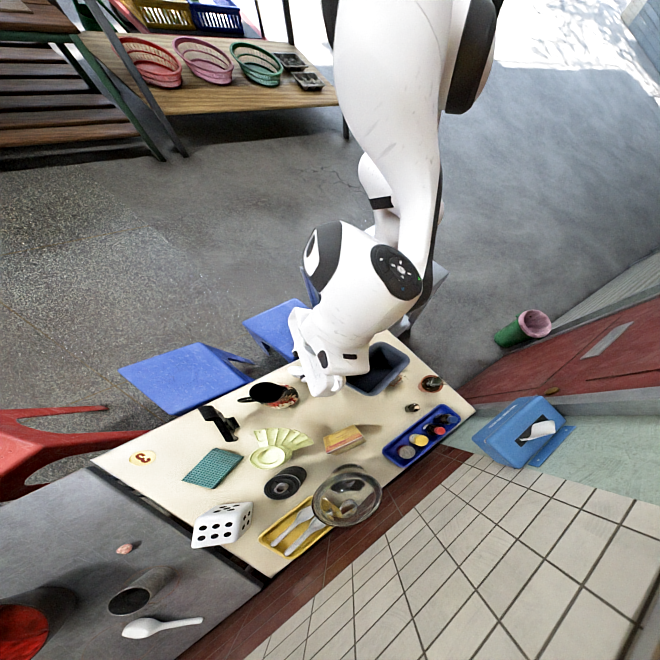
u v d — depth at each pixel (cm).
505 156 238.5
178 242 128.5
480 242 204.9
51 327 105.9
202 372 84.8
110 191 122.4
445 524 45.9
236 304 132.5
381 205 60.7
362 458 73.4
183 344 121.0
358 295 22.7
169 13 130.9
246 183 146.6
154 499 56.0
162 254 125.1
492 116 243.3
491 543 35.8
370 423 76.2
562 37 330.2
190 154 138.7
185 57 124.1
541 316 164.8
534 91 279.5
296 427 68.8
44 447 69.4
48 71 111.2
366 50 20.4
